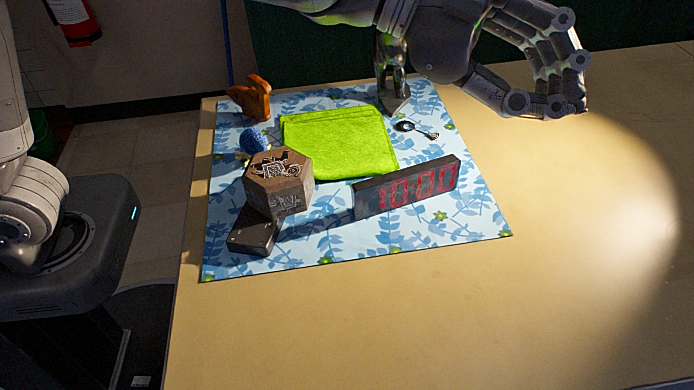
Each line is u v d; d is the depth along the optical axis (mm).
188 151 2224
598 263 571
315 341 512
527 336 506
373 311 536
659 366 477
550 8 423
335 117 802
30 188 688
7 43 540
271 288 564
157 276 1703
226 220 646
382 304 542
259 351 506
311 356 500
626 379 469
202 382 484
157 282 1368
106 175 921
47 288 733
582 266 569
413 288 556
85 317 1056
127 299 1329
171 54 2242
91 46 2154
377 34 754
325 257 593
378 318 529
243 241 594
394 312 534
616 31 2126
